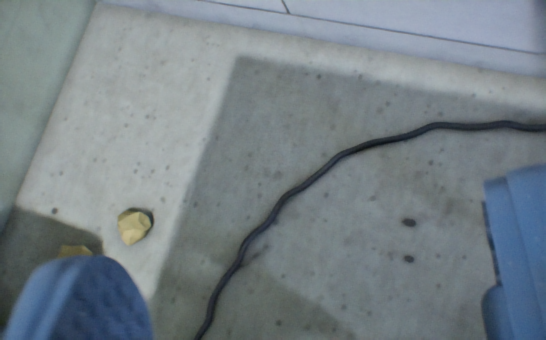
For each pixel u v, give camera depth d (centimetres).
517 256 8.2
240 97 141.9
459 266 119.4
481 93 127.2
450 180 124.2
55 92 154.6
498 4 106.3
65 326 10.4
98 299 11.5
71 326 10.6
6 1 135.7
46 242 145.6
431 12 115.4
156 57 151.0
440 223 122.5
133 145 146.2
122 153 146.4
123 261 138.9
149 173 143.0
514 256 8.2
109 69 153.9
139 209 141.3
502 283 8.0
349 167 130.5
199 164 140.2
